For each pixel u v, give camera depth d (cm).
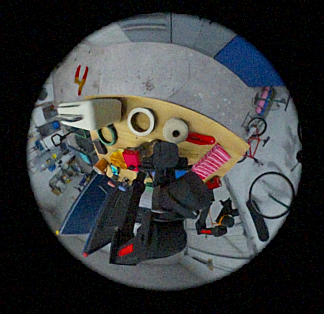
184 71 59.8
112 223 74.0
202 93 74.5
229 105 75.3
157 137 29.5
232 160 33.5
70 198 145.8
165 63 54.8
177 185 9.0
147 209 501.4
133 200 26.5
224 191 129.3
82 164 226.8
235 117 83.4
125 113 24.0
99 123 13.8
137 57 47.9
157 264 85.8
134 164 24.4
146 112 20.6
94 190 77.6
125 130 28.4
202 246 90.1
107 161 42.1
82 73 42.3
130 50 39.1
